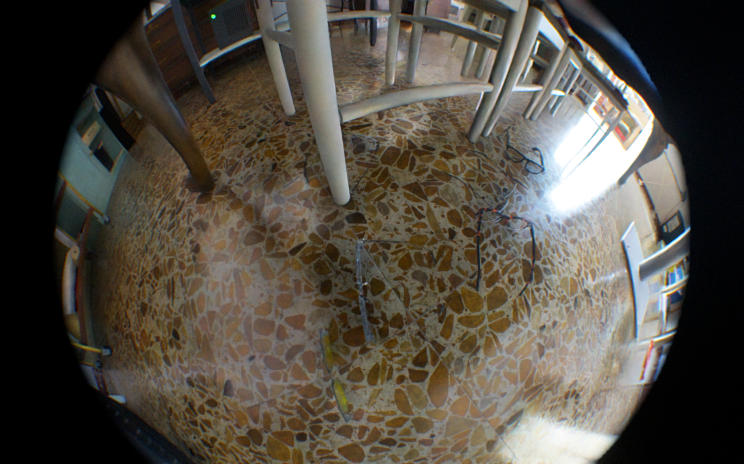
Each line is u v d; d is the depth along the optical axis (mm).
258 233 338
